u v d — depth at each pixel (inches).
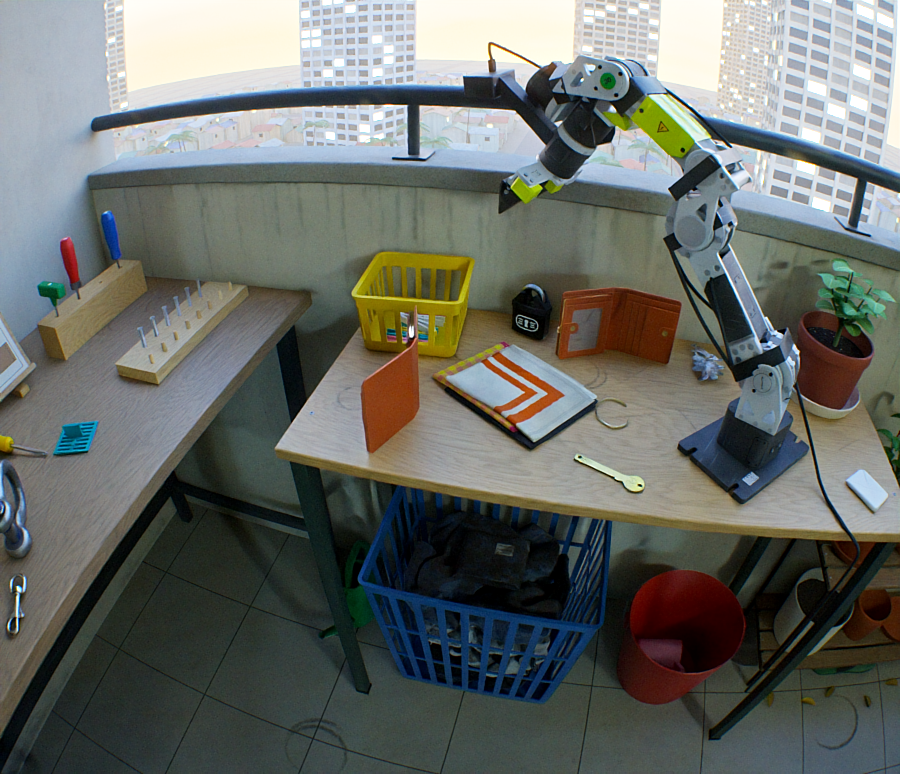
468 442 28.60
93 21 35.01
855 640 41.72
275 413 51.15
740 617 41.54
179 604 51.80
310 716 43.16
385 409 27.44
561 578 41.09
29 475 24.40
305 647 49.53
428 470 26.93
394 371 27.04
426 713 44.34
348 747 40.84
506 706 45.00
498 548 41.69
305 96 35.38
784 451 27.03
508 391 31.21
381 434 27.86
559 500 25.37
